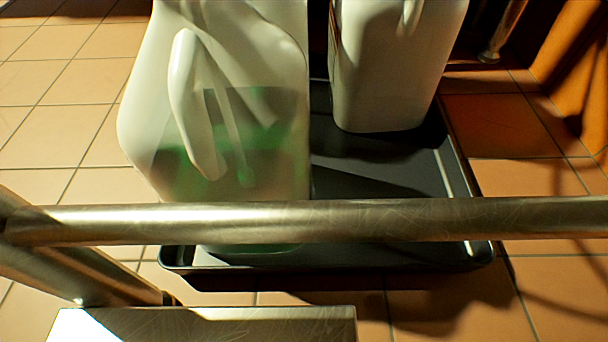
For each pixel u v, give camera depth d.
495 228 0.149
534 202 0.153
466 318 0.329
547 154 0.459
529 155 0.459
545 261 0.363
